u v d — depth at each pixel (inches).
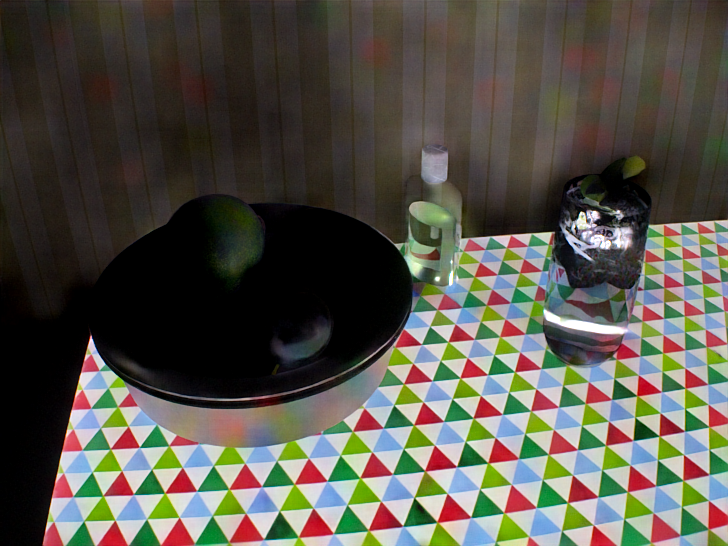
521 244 28.43
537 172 32.32
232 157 30.29
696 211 34.47
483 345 23.46
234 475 19.14
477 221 33.40
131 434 20.34
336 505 18.30
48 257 31.79
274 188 31.32
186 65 27.84
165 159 29.95
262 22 27.27
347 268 23.42
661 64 29.91
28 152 28.89
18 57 26.58
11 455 38.47
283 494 18.60
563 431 20.21
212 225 20.31
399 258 22.86
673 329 23.83
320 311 18.15
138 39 26.97
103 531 17.44
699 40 29.40
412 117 30.23
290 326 17.81
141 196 30.75
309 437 20.30
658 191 33.57
